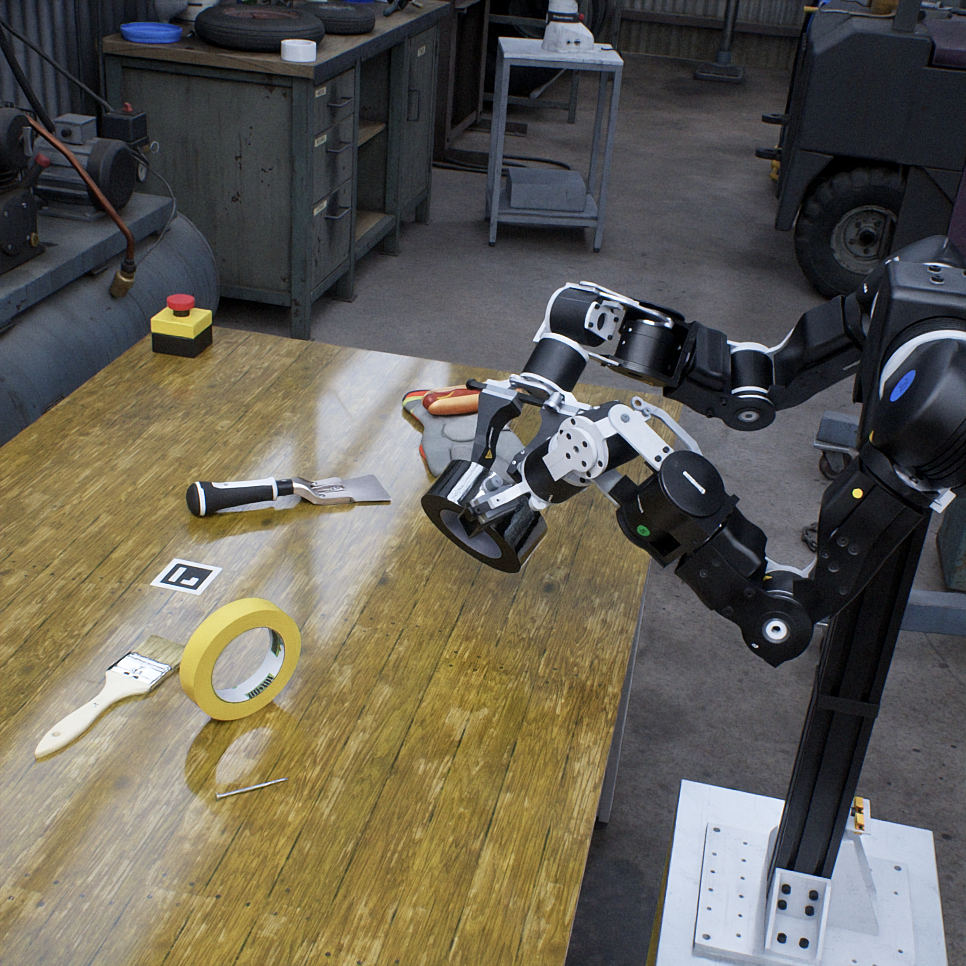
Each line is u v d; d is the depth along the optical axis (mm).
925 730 2573
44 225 3010
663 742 2480
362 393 1851
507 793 1124
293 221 3935
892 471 1025
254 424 1735
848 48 4393
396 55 4642
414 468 1656
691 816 1614
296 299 4051
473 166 6248
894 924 1465
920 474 1077
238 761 1136
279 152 3875
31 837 1037
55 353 2740
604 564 1478
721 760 2445
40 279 2711
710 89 8555
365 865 1036
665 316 1372
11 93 3644
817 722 1339
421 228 5325
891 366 1079
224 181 3957
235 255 4061
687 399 1406
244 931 968
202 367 1891
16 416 2593
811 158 4592
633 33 9573
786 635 1080
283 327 4240
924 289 1108
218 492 1497
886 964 1413
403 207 4980
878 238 4763
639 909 2097
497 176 5036
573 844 1075
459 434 1695
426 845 1061
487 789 1127
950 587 2969
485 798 1116
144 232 3141
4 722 1159
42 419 1703
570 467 1118
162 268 3202
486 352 4175
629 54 9567
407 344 4187
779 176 4926
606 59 4856
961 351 997
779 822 1616
